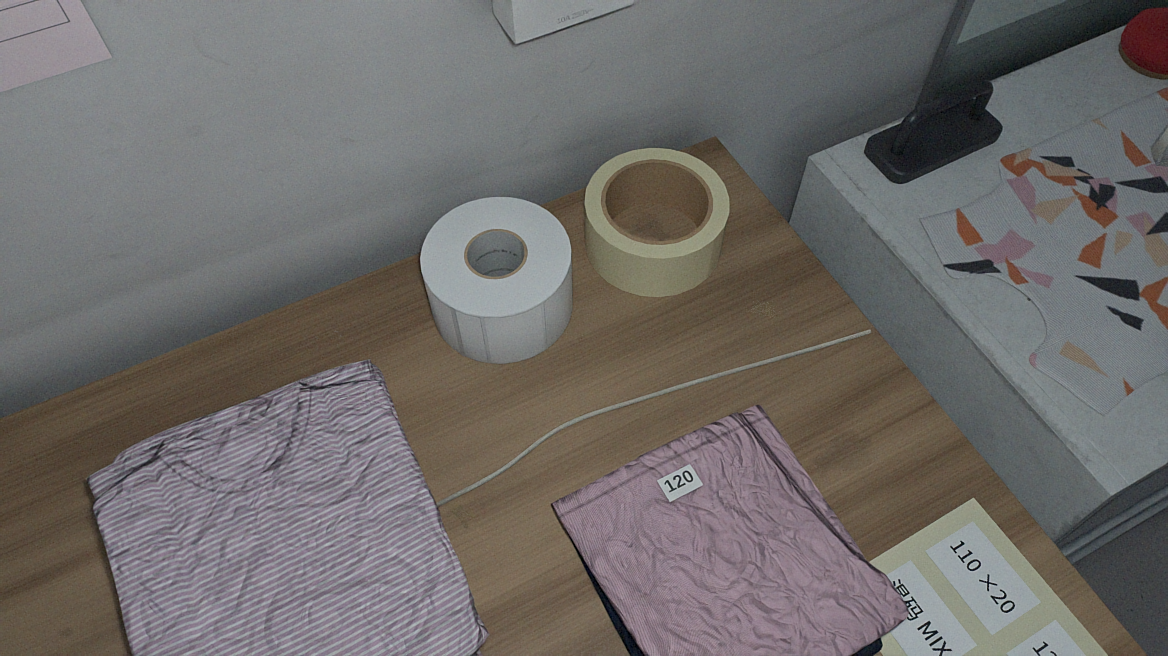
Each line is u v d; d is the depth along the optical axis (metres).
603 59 0.671
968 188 0.822
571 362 0.653
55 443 0.618
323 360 0.654
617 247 0.649
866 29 0.797
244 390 0.641
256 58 0.534
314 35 0.541
